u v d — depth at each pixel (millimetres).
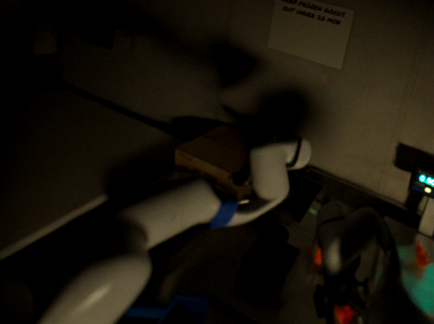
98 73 1475
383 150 1091
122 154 1096
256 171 497
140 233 321
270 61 1177
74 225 297
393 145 1075
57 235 290
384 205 1093
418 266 815
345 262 462
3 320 257
